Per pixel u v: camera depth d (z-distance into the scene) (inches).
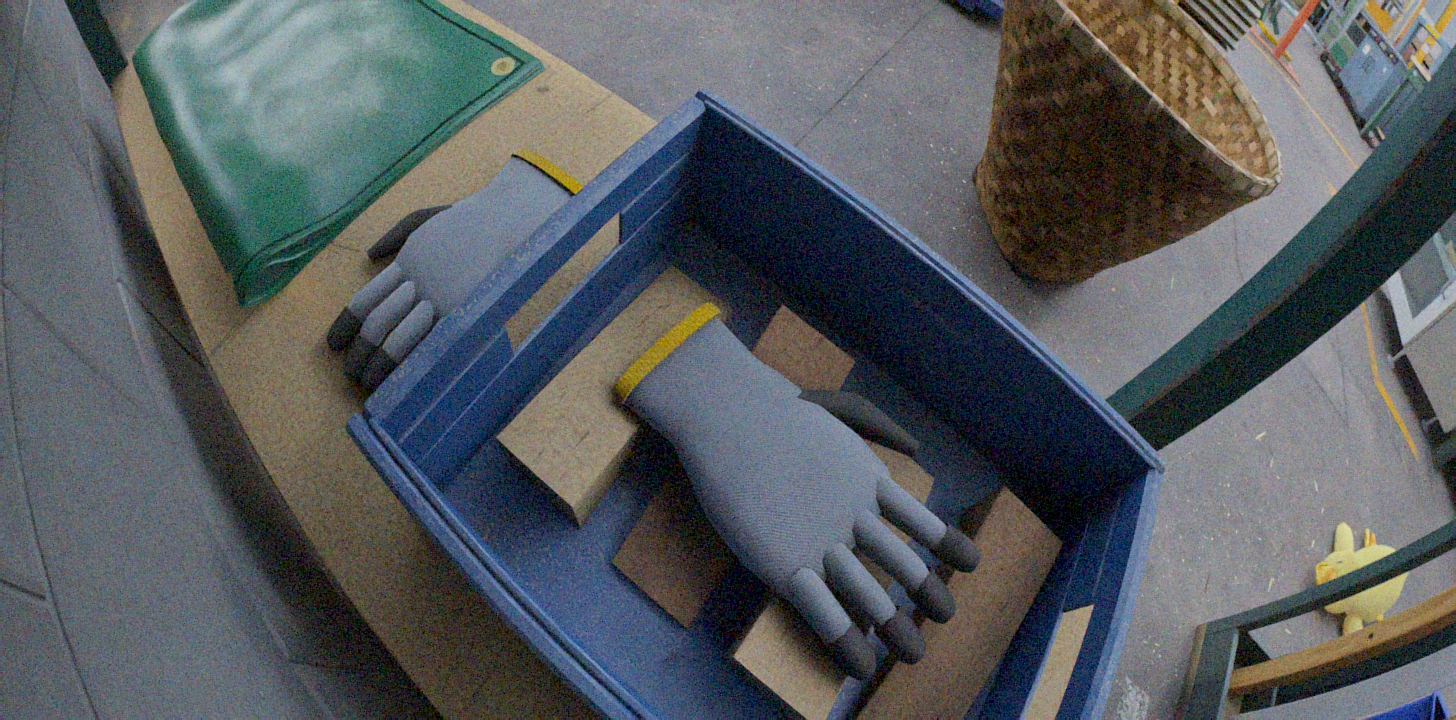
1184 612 22.77
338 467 13.42
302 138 17.86
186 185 15.55
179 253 15.22
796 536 11.63
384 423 9.76
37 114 10.29
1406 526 28.62
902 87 36.64
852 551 13.04
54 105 12.72
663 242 17.06
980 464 15.69
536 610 8.62
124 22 33.23
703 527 13.21
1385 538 27.35
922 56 39.07
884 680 12.16
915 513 11.96
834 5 40.32
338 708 11.39
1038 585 12.57
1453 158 4.24
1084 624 14.32
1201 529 25.07
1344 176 63.73
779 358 14.27
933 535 11.83
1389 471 31.21
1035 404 13.21
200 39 20.08
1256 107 20.44
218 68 18.95
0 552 3.18
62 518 5.22
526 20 34.58
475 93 19.62
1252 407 29.97
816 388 14.06
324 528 12.66
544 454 12.23
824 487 12.06
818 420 12.79
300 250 15.59
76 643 4.10
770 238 16.10
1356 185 7.53
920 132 34.67
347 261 16.12
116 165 21.64
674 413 12.99
